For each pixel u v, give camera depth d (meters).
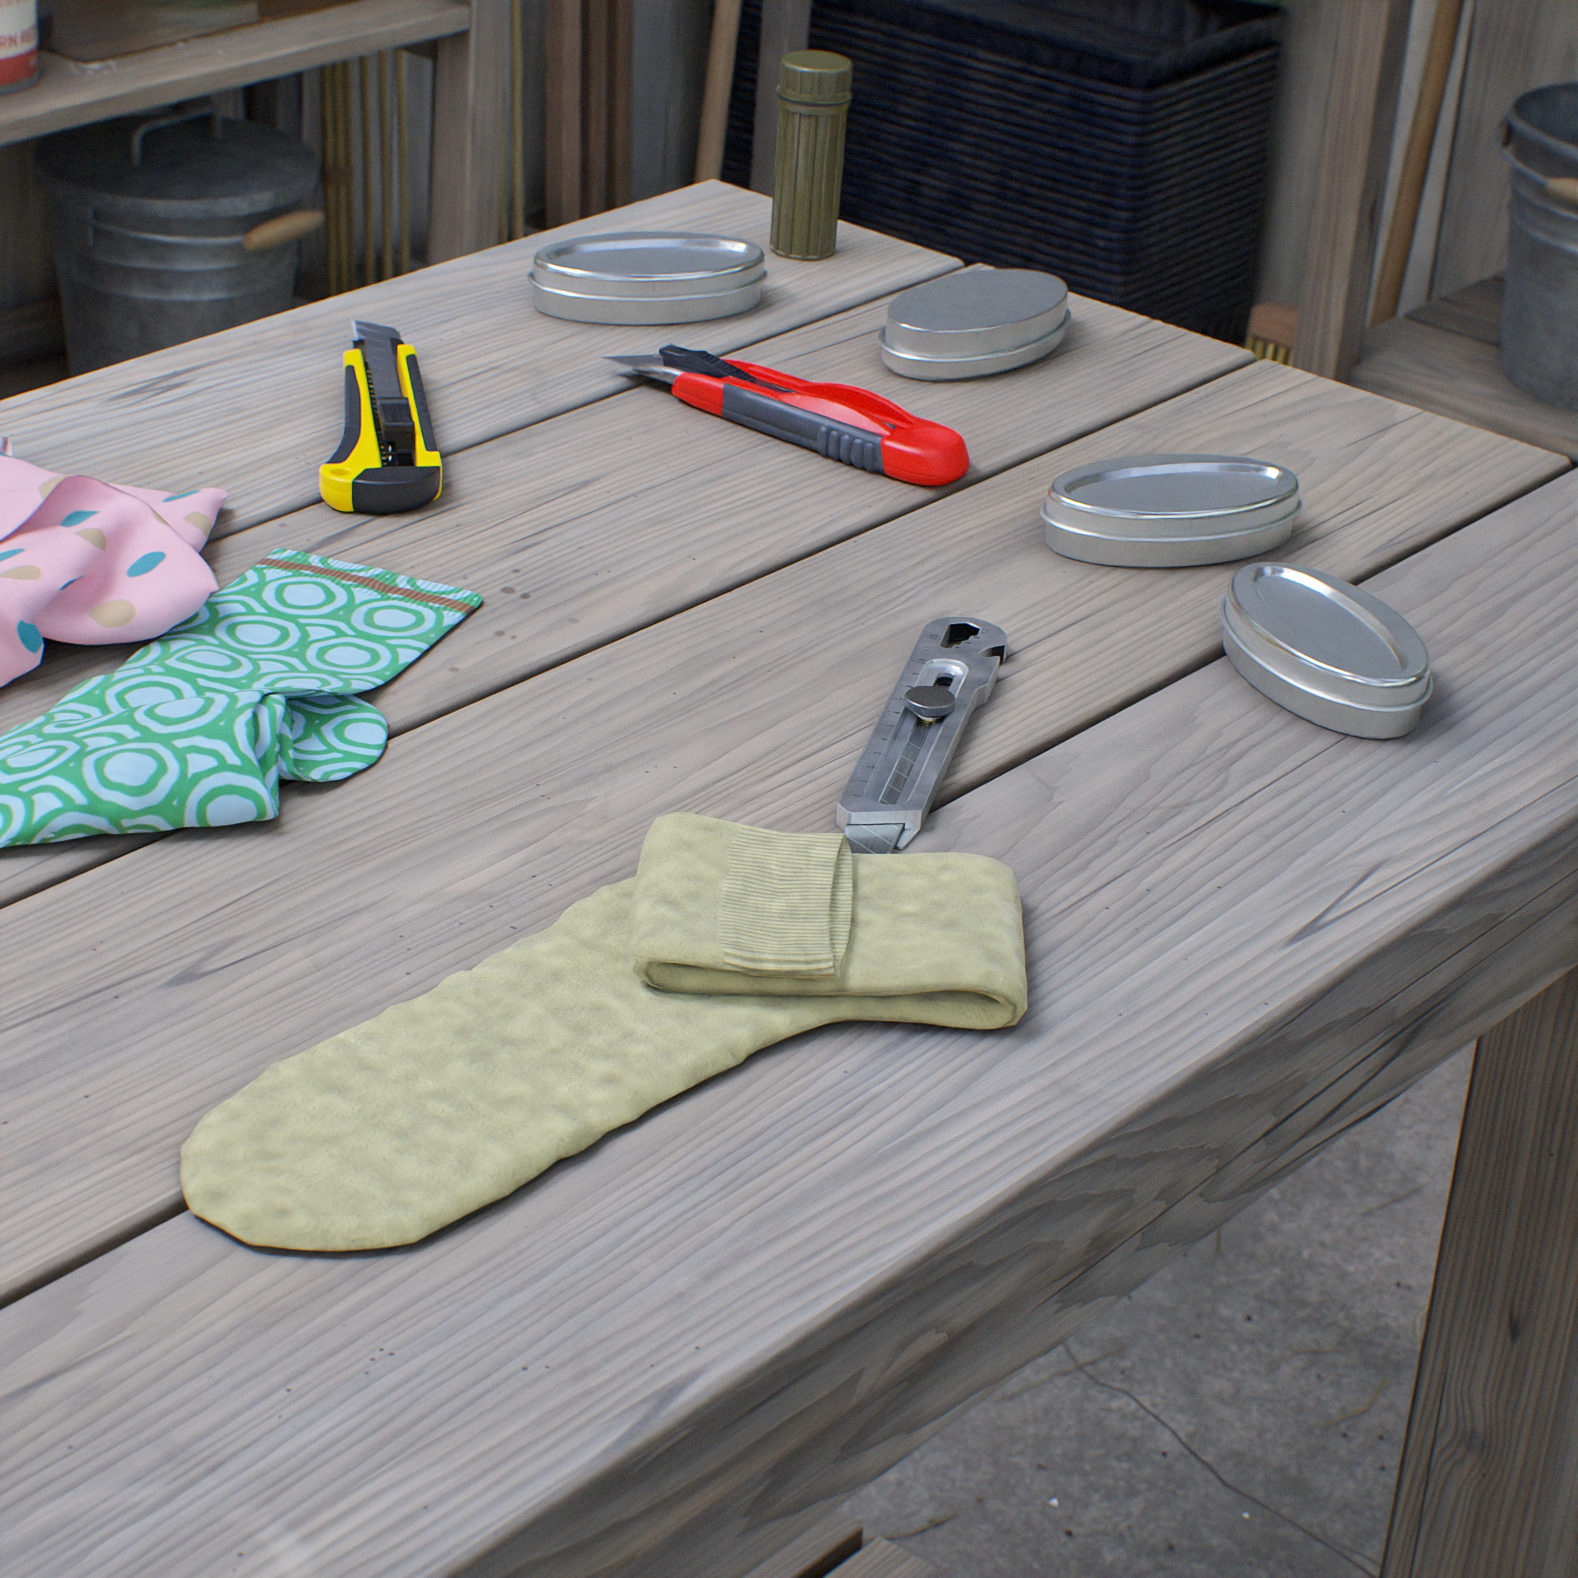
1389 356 3.243
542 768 1.130
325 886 1.055
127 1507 0.805
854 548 1.296
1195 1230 1.141
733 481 1.342
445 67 3.151
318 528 1.279
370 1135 0.929
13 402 1.361
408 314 1.472
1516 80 3.682
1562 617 1.286
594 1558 0.838
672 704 1.176
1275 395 1.460
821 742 1.159
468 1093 0.950
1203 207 3.764
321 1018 0.991
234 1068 0.966
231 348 1.425
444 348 1.441
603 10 3.698
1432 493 1.380
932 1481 2.189
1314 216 3.154
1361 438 1.425
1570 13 3.622
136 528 1.214
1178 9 3.851
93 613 1.169
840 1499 1.018
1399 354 3.249
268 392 1.387
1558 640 1.269
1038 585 1.279
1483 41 3.692
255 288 3.116
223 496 1.276
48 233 3.335
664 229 1.586
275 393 1.387
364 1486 0.817
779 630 1.231
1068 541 1.298
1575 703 1.224
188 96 2.888
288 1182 0.907
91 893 1.042
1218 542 1.301
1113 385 1.457
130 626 1.171
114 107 2.831
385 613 1.214
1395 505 1.367
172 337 3.105
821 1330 0.886
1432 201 3.786
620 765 1.135
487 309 1.483
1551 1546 1.476
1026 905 1.075
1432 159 3.770
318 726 1.138
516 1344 0.867
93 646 1.183
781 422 1.374
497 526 1.291
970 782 1.146
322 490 1.292
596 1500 0.830
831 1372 0.896
